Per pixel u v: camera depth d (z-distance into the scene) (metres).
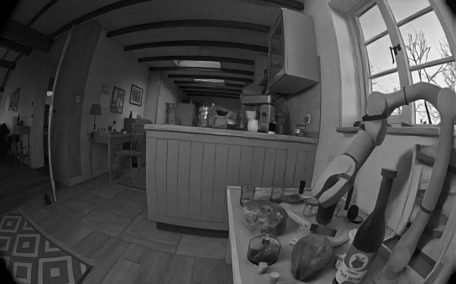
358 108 0.950
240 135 1.196
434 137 0.258
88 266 0.563
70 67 1.422
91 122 2.034
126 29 1.870
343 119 0.949
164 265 0.864
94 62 1.796
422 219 0.148
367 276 0.231
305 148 1.244
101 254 0.738
